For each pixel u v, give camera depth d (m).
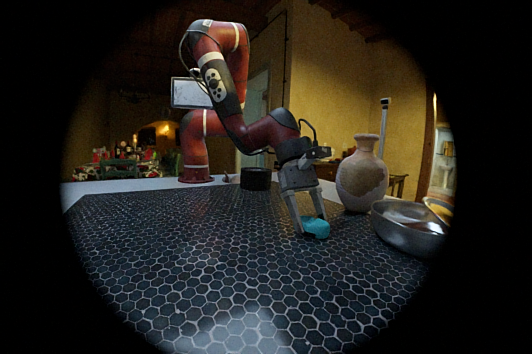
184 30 2.536
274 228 0.449
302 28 1.827
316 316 0.203
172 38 2.747
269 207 0.601
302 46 1.871
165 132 7.917
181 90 0.874
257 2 1.902
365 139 0.534
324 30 1.997
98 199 0.575
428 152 2.067
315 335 0.177
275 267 0.301
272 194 0.766
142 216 0.473
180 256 0.315
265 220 0.495
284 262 0.315
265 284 0.260
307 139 0.455
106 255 0.287
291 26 1.781
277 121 0.483
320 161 1.872
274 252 0.346
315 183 0.456
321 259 0.326
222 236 0.398
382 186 0.503
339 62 2.222
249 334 0.178
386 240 0.364
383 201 0.488
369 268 0.295
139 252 0.312
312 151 0.386
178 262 0.297
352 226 0.472
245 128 0.533
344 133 2.510
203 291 0.238
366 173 0.505
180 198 0.655
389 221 0.345
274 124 0.487
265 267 0.300
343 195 0.569
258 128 0.510
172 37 2.714
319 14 1.915
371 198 0.515
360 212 0.565
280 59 2.001
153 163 2.342
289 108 1.934
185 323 0.185
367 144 0.540
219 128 0.851
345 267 0.301
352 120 2.563
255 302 0.225
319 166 1.696
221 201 0.643
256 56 2.470
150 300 0.210
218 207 0.581
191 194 0.713
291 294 0.241
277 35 2.009
